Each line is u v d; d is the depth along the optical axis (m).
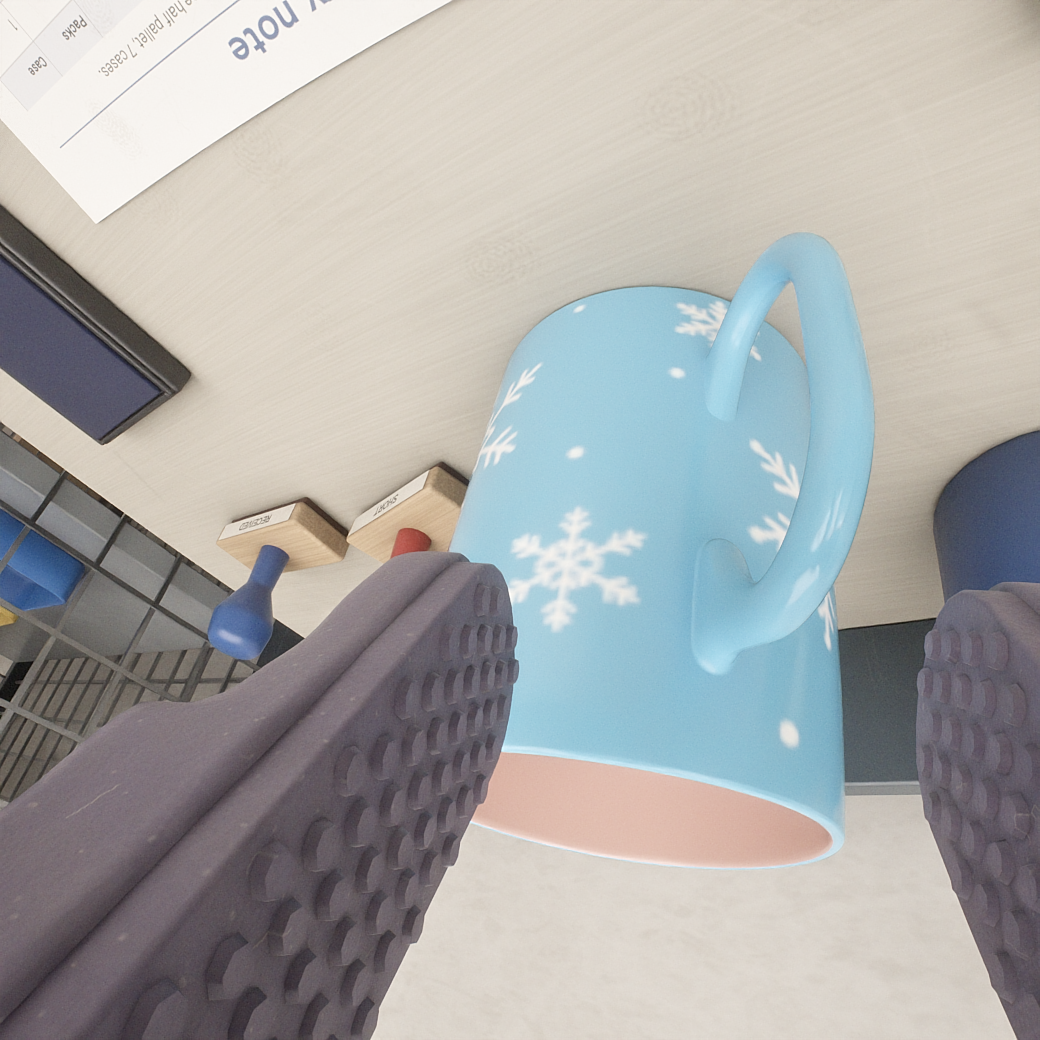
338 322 0.199
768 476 0.131
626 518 0.121
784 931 0.238
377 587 0.057
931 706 0.058
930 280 0.144
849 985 0.215
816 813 0.099
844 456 0.079
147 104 0.149
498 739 0.067
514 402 0.163
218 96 0.144
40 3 0.132
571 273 0.168
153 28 0.133
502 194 0.154
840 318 0.090
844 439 0.079
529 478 0.137
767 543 0.121
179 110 0.149
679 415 0.136
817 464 0.081
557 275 0.169
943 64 0.109
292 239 0.177
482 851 0.338
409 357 0.205
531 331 0.182
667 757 0.094
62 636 0.377
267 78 0.139
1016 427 0.171
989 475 0.174
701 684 0.101
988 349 0.154
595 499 0.125
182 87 0.144
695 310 0.157
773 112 0.124
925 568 0.230
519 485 0.138
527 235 0.162
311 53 0.133
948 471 0.190
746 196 0.140
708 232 0.150
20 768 0.749
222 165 0.161
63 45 0.139
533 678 0.106
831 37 0.111
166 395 0.226
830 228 0.141
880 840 0.239
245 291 0.196
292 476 0.273
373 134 0.147
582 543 0.119
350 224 0.169
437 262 0.174
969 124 0.116
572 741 0.097
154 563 0.455
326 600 0.367
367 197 0.162
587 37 0.121
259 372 0.225
